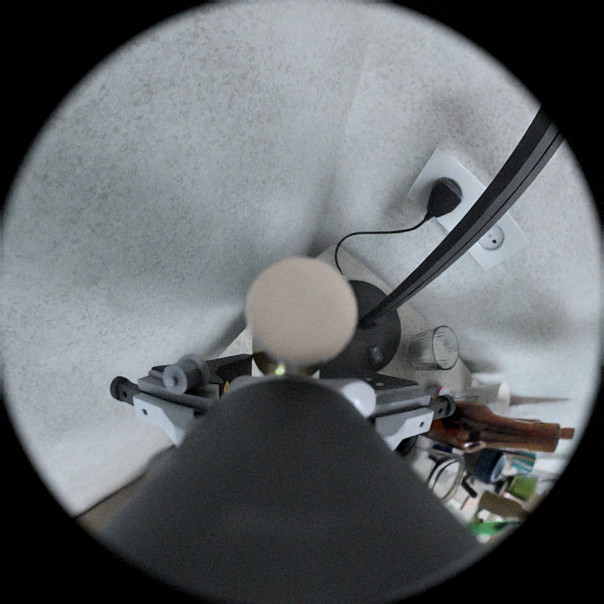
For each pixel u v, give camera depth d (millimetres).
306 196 239
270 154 130
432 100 70
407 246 253
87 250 55
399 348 294
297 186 203
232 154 102
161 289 138
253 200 164
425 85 60
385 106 109
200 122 63
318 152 174
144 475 455
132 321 123
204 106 55
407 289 144
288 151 142
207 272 185
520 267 111
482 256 150
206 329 270
